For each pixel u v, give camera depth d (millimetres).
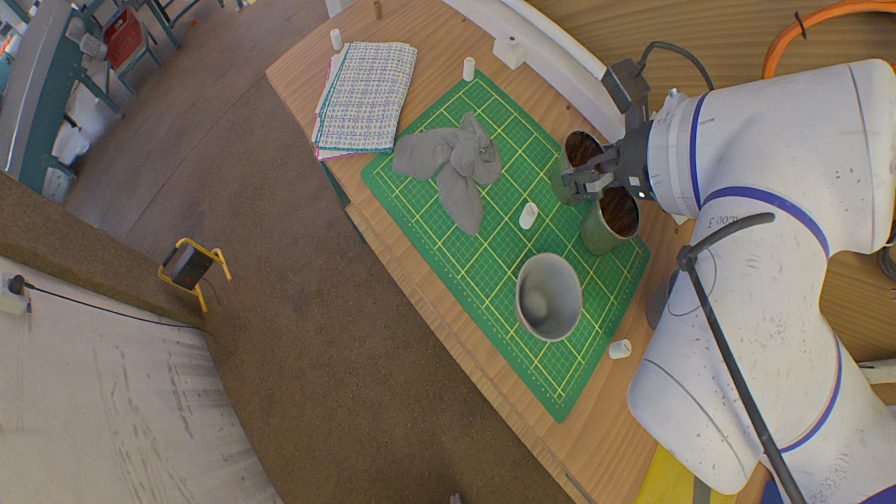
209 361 1133
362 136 473
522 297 397
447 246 425
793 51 214
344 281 1309
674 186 205
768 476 301
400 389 1179
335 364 1198
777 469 57
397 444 1109
